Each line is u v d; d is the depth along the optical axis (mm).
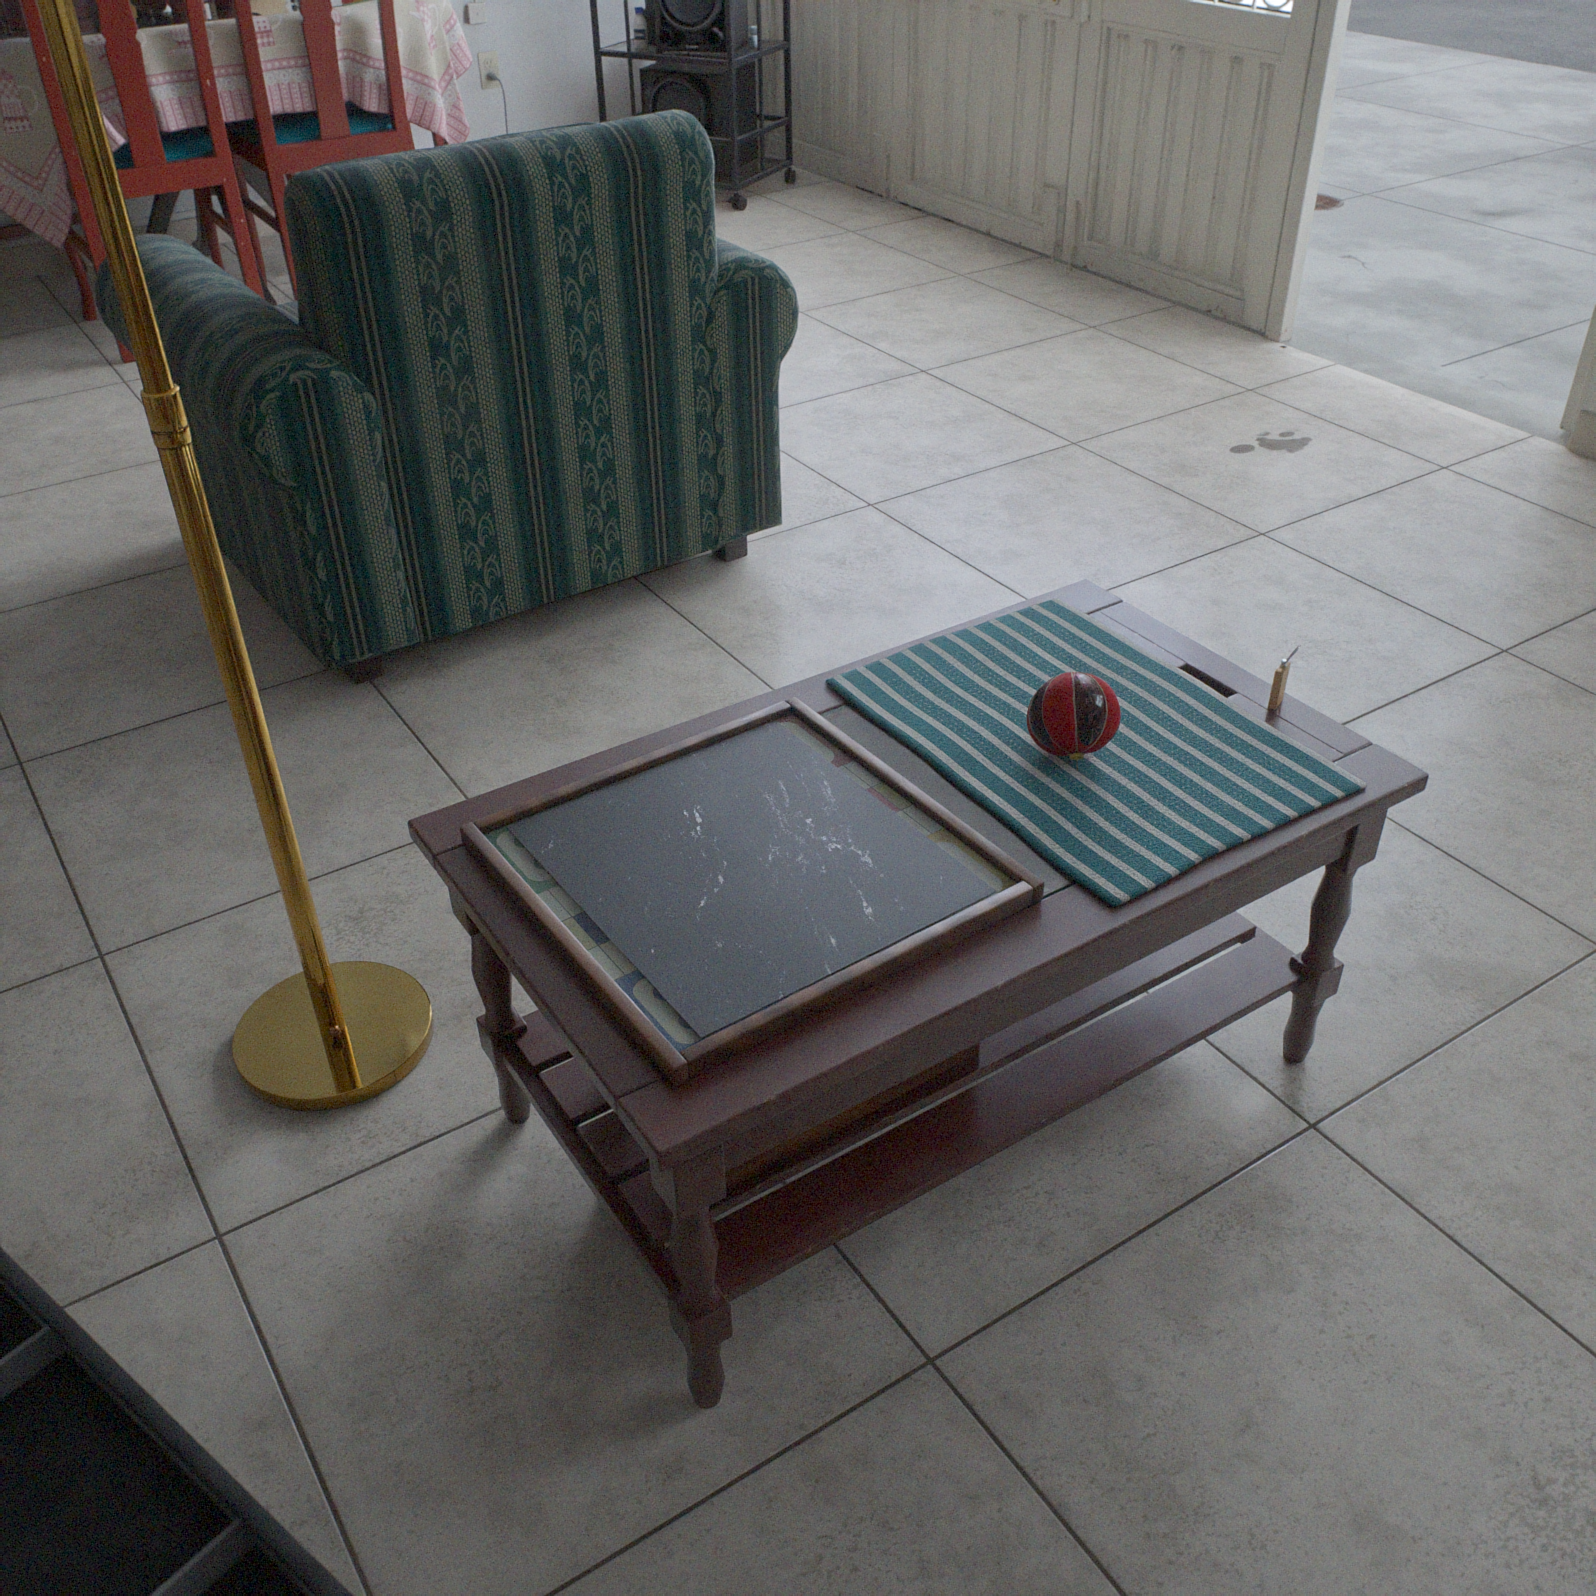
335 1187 1757
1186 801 1590
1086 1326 1590
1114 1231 1688
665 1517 1430
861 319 4187
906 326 4134
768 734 1685
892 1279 1642
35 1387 741
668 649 2744
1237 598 2861
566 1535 1418
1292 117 3712
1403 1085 1856
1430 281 4371
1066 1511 1428
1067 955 1409
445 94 4291
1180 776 1628
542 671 2689
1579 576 2908
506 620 2842
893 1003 1357
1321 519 3127
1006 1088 1662
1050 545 3053
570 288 2473
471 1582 1384
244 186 4351
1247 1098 1844
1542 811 2303
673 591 2923
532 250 2403
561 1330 1597
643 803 1583
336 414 2340
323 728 2551
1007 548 3046
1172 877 1491
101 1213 1733
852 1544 1406
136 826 2336
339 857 2263
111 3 3595
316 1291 1642
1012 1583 1374
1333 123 5990
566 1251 1679
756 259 2662
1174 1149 1781
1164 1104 1838
